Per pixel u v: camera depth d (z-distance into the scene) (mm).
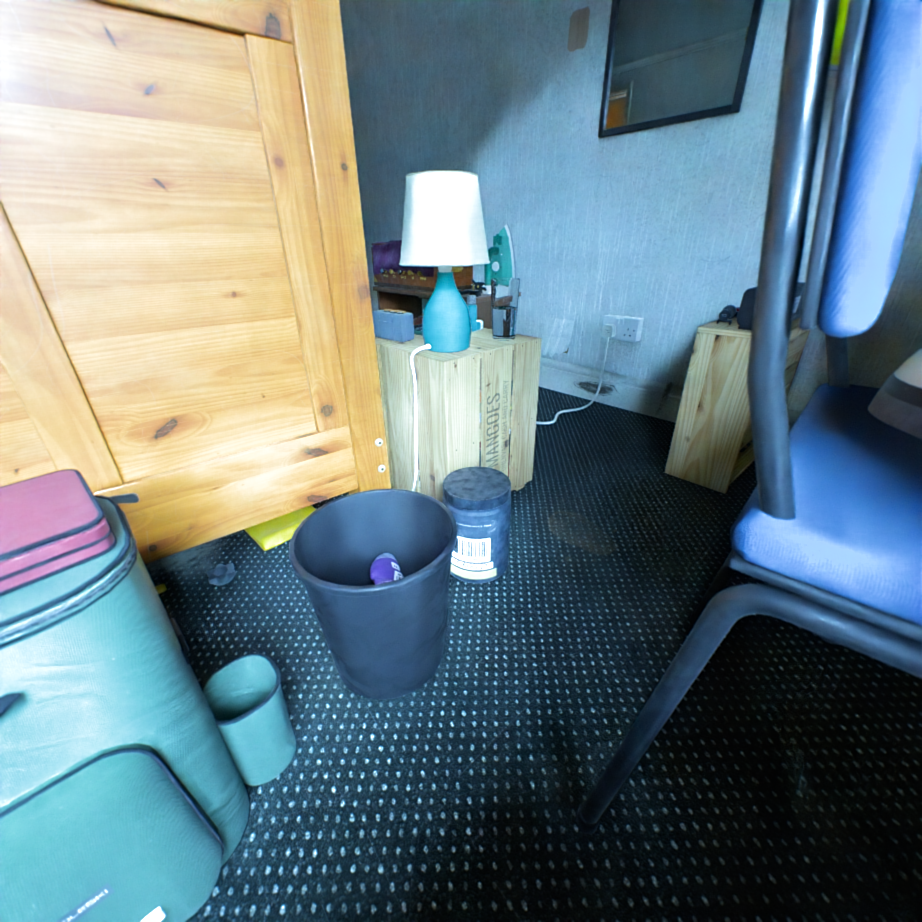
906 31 176
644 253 1545
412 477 1095
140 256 550
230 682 567
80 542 323
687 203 1399
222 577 892
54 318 521
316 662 731
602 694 672
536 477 1284
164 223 553
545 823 526
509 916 454
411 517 740
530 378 1072
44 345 518
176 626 451
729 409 1108
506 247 1866
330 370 750
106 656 334
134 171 519
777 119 219
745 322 1042
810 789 553
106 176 506
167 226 556
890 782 559
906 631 241
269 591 882
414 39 1969
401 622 578
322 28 570
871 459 347
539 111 1656
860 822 522
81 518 330
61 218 496
